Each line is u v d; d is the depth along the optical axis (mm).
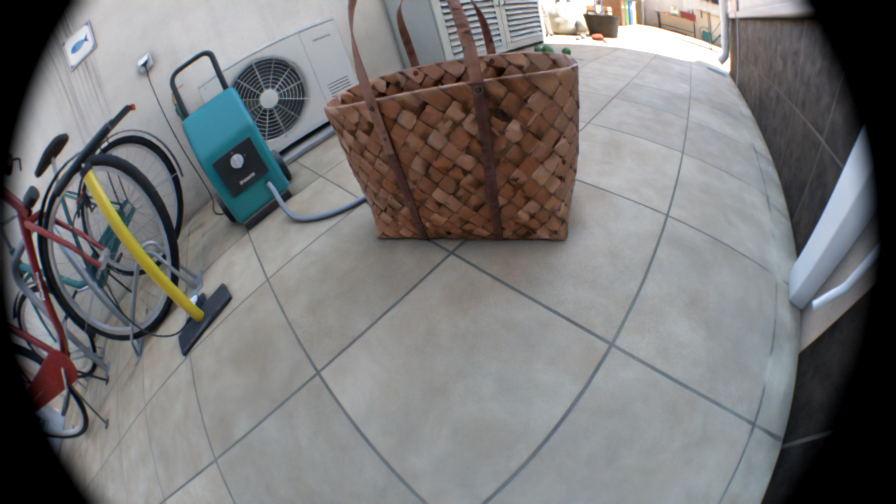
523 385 347
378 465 303
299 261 651
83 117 394
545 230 496
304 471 300
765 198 389
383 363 420
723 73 1193
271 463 309
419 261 557
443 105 358
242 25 948
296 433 350
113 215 312
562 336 381
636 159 621
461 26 277
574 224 525
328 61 1141
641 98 893
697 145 606
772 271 278
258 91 1019
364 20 1420
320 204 817
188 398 410
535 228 497
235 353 488
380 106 381
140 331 550
